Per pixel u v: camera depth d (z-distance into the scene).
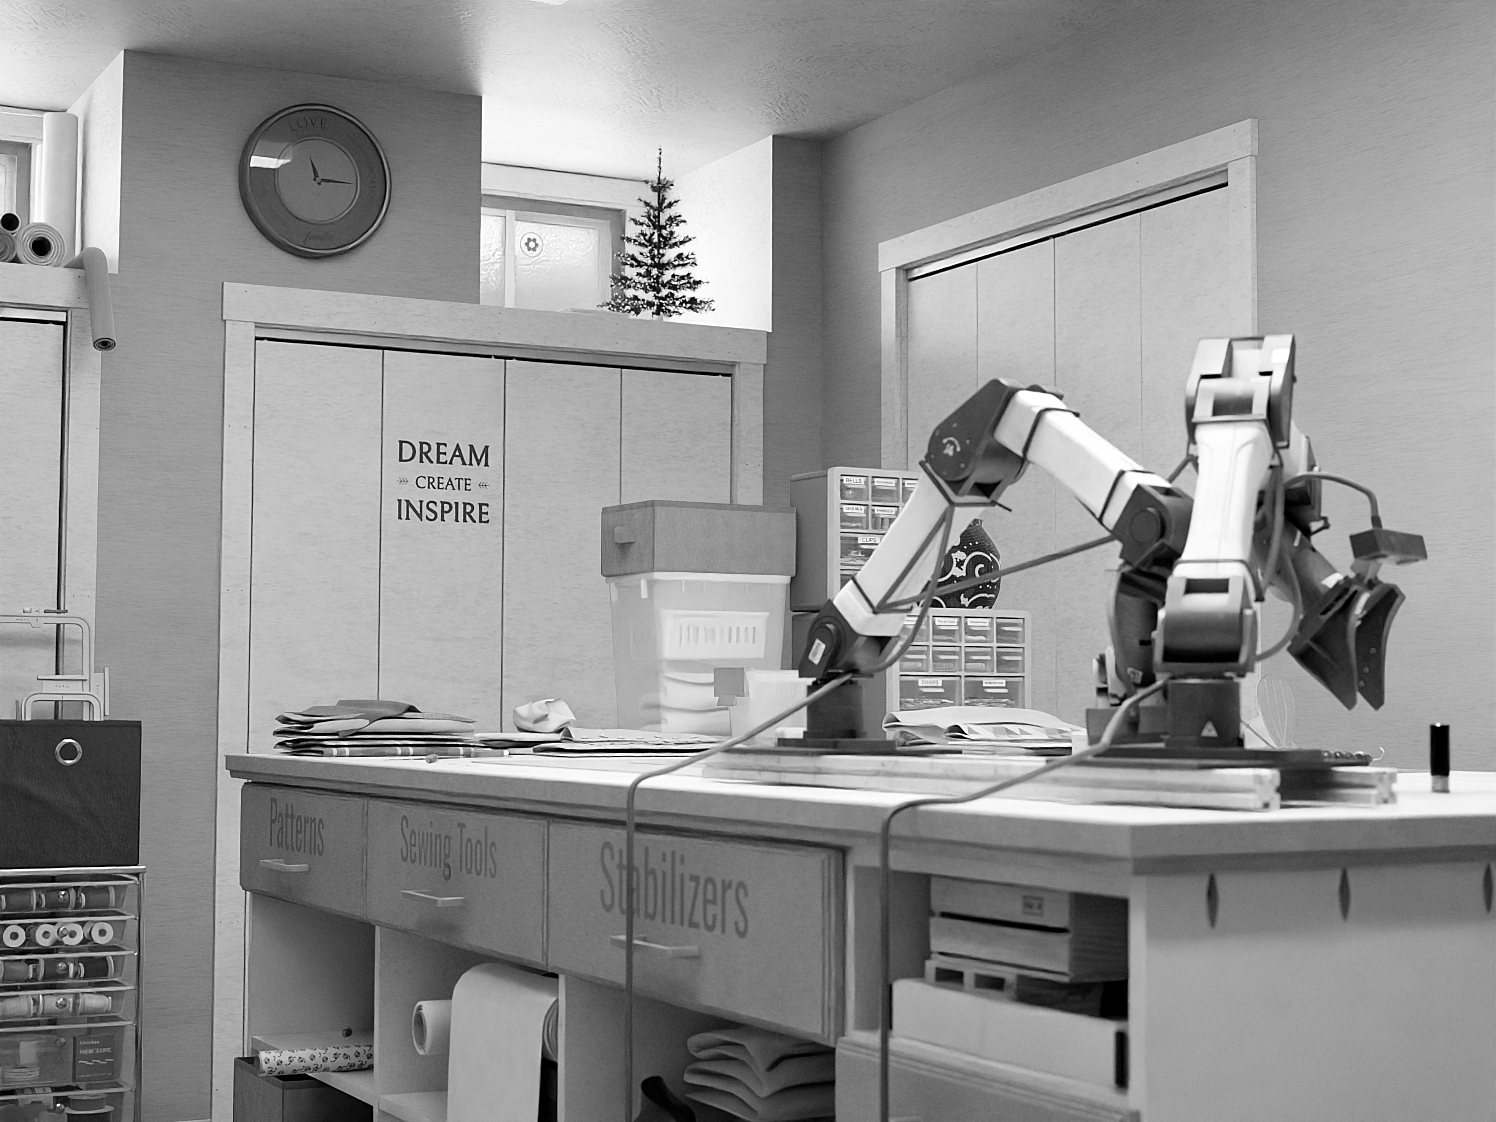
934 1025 2.006
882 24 4.822
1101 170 4.751
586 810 2.571
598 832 2.562
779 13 4.749
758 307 5.798
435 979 3.300
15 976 4.451
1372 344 4.055
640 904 2.460
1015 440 2.299
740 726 3.942
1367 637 2.367
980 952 1.999
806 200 5.800
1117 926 1.919
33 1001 4.576
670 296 5.643
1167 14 4.601
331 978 3.896
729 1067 2.614
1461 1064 1.870
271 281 5.146
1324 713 4.133
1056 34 4.887
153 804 4.962
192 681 5.015
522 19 4.797
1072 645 4.837
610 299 6.259
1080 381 4.843
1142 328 4.661
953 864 1.964
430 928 3.024
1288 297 4.255
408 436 5.289
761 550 4.109
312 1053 3.432
